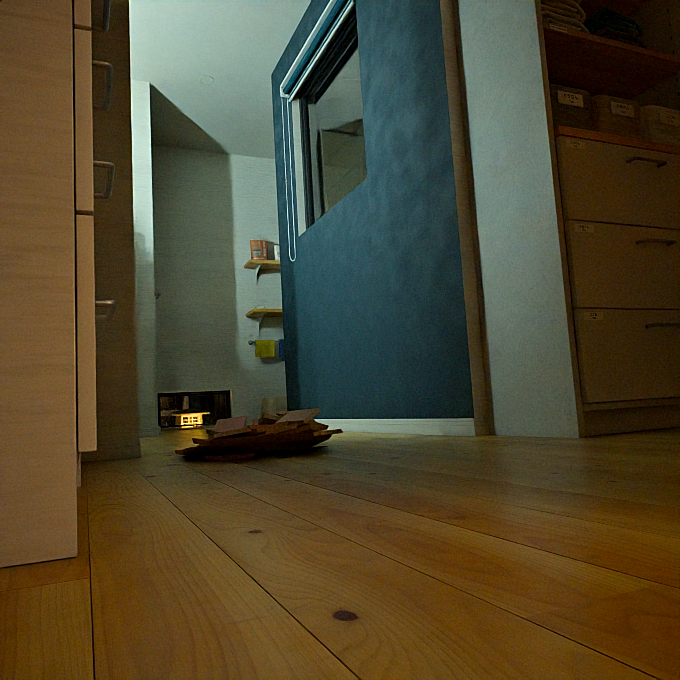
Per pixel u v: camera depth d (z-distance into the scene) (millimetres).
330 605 364
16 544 514
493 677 258
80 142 601
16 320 535
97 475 1306
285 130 3587
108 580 450
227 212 4920
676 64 1936
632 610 327
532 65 1695
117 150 1909
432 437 1951
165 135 4594
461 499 719
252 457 1553
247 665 285
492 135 1863
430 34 2093
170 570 469
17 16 568
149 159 3787
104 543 586
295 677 269
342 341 2830
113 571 476
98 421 1787
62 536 529
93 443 572
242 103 4183
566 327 1586
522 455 1199
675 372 1697
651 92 2078
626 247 1681
